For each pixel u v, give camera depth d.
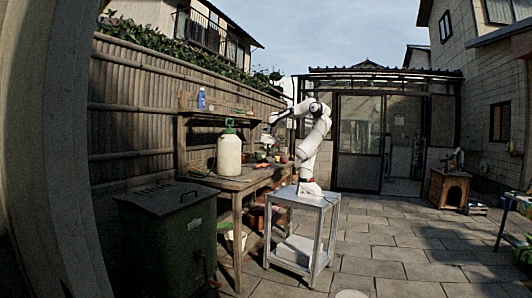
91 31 0.155
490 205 2.832
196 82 1.860
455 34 4.612
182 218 0.968
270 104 3.559
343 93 4.043
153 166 1.498
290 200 1.508
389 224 2.568
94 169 1.056
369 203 3.457
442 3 5.046
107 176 1.142
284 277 1.602
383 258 1.793
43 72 0.097
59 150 0.111
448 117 3.278
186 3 6.154
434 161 3.449
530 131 2.215
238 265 1.358
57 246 0.109
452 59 5.050
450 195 3.272
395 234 2.264
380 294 1.310
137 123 1.336
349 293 1.367
